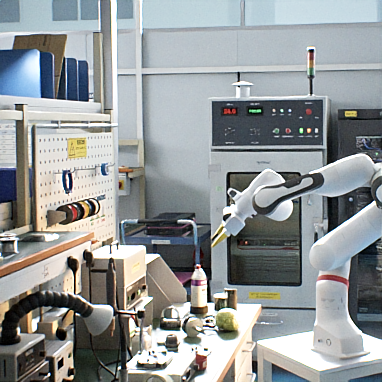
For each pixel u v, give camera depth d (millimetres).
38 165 2661
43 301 2131
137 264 2907
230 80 5621
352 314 4759
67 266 2345
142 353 2463
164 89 5695
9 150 5888
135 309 2714
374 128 4695
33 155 2584
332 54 5507
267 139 4819
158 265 3437
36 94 2914
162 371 2295
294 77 5553
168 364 2347
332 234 2660
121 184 5412
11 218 2572
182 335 2918
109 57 3486
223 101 4850
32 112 2628
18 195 2567
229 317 2939
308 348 2717
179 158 5700
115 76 3523
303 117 4781
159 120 5710
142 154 5666
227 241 4881
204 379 2409
